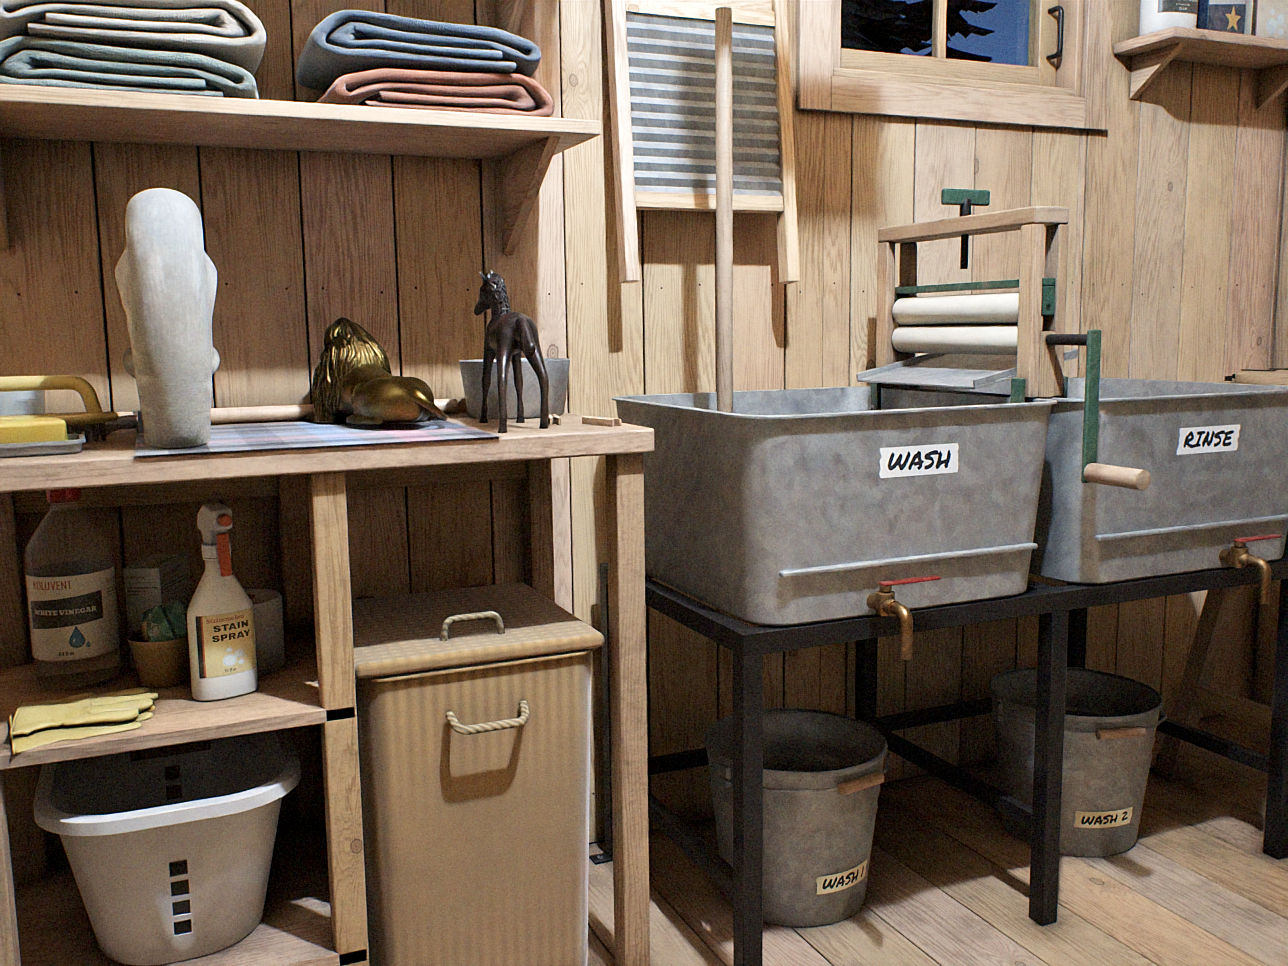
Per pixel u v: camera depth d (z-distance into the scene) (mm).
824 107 2004
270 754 1594
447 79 1512
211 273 1331
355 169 1717
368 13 1464
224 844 1375
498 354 1463
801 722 1929
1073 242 2281
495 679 1478
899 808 2138
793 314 2047
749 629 1470
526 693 1498
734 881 1512
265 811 1407
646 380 1948
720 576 1549
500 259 1822
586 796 1567
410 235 1761
